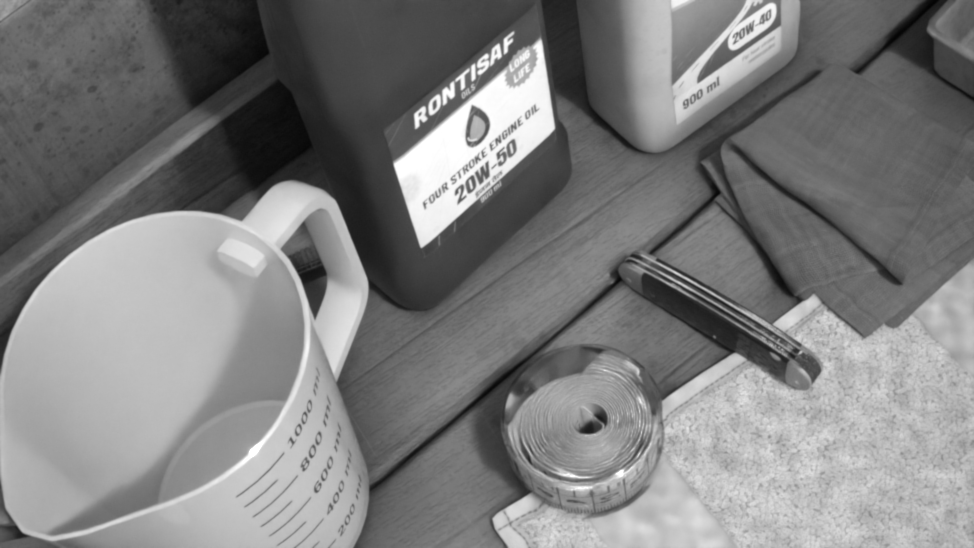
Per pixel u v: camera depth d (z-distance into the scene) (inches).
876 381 20.00
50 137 21.42
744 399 20.23
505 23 18.87
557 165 22.38
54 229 21.66
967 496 18.59
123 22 21.01
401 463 20.99
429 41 17.70
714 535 19.01
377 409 21.35
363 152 18.53
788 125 22.23
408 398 21.38
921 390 19.76
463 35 18.17
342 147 18.68
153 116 22.88
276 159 24.30
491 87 19.56
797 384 19.83
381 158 18.69
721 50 22.04
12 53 19.73
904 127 22.02
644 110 22.27
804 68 24.12
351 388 21.66
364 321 22.39
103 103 21.83
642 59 21.13
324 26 16.38
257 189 24.48
